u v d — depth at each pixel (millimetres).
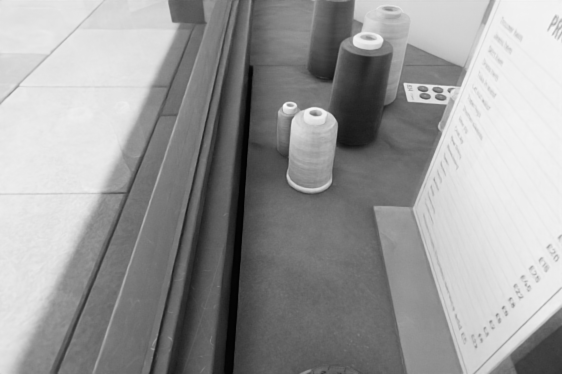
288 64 558
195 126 353
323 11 459
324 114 316
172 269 215
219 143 334
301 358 240
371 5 655
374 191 356
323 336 251
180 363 193
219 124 356
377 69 343
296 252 302
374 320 260
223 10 594
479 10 505
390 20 400
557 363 241
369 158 393
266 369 235
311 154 322
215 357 198
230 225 277
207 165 292
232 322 368
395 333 253
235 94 399
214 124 333
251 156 394
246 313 263
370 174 374
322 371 228
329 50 485
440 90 497
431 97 487
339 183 364
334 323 258
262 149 403
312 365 237
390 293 276
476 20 513
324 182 350
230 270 276
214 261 240
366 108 369
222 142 335
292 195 351
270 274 287
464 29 531
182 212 249
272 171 376
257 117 450
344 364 238
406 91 499
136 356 196
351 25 477
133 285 227
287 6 752
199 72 436
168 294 207
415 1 580
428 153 401
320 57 495
